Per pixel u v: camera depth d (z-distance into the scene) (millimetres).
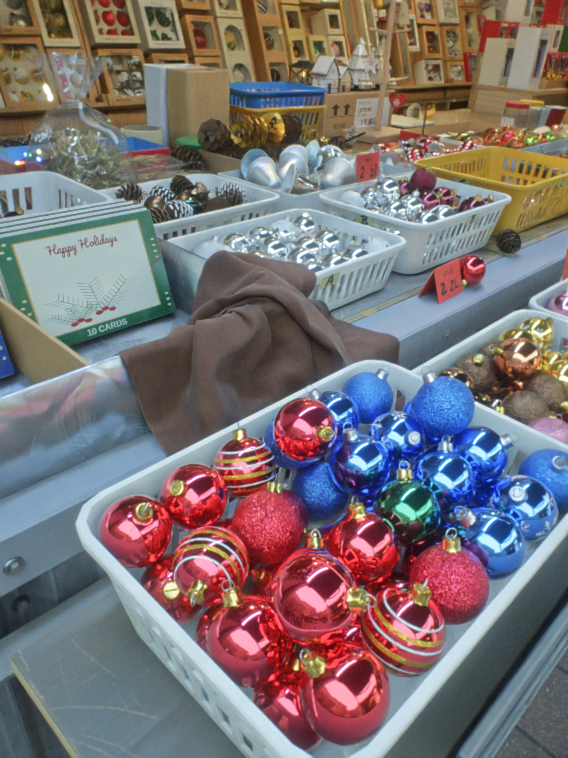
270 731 233
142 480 354
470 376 537
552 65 2500
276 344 530
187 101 1330
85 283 575
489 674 347
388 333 649
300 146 1063
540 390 514
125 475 434
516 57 2139
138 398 453
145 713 318
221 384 477
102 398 431
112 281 594
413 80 3956
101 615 367
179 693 328
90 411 428
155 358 446
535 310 650
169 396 473
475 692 337
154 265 624
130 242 604
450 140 1416
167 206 801
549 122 1996
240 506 334
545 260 881
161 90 1375
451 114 2236
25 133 2298
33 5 2257
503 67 2190
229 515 466
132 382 442
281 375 522
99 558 301
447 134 1750
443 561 299
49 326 554
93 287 581
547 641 345
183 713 319
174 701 324
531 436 414
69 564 431
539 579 409
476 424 441
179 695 327
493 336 612
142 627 332
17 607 432
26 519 391
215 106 1388
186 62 2690
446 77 4114
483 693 337
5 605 428
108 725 311
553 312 648
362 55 1670
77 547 426
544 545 324
